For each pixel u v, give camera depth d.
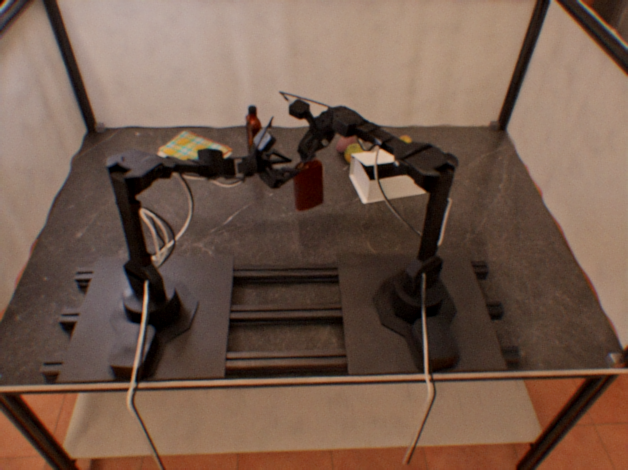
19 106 1.456
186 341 1.249
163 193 1.700
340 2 1.664
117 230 1.574
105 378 1.175
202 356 1.221
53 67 1.668
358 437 1.698
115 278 1.382
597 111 1.419
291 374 1.245
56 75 1.689
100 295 1.341
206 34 1.720
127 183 1.007
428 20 1.726
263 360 1.224
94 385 1.220
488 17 1.725
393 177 1.651
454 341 1.205
